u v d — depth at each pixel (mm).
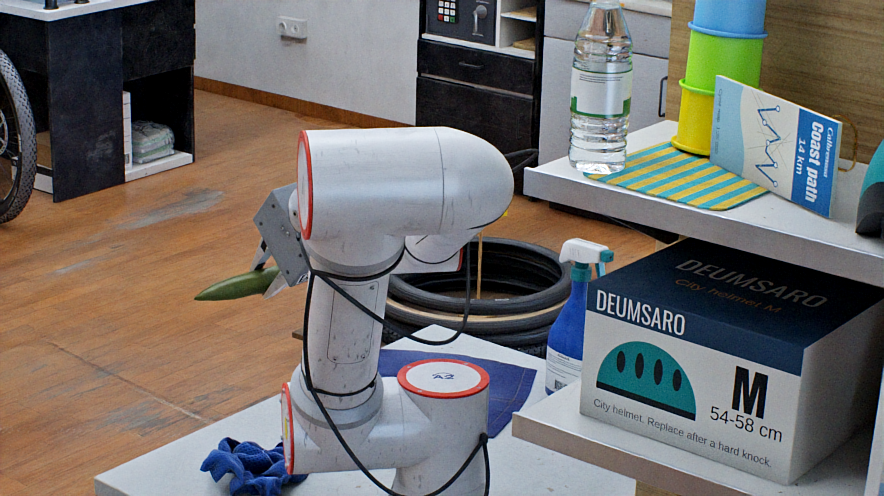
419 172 1653
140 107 6881
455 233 1841
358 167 1642
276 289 2341
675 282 1770
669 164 1742
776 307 1704
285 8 7526
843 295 1743
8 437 4284
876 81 1750
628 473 1725
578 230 6083
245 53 7770
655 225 1624
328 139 1657
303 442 1940
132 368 4756
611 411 1786
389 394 1975
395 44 7155
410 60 7124
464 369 2034
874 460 1543
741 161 1699
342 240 1681
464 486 2007
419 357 2681
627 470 1725
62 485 4037
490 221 1739
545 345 4645
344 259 1701
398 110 7242
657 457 1717
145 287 5398
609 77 1660
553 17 5992
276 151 7001
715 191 1653
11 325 5041
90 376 4690
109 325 5069
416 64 7108
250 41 7728
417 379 2001
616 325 1752
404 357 2679
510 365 2660
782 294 1742
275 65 7661
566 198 1686
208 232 5954
